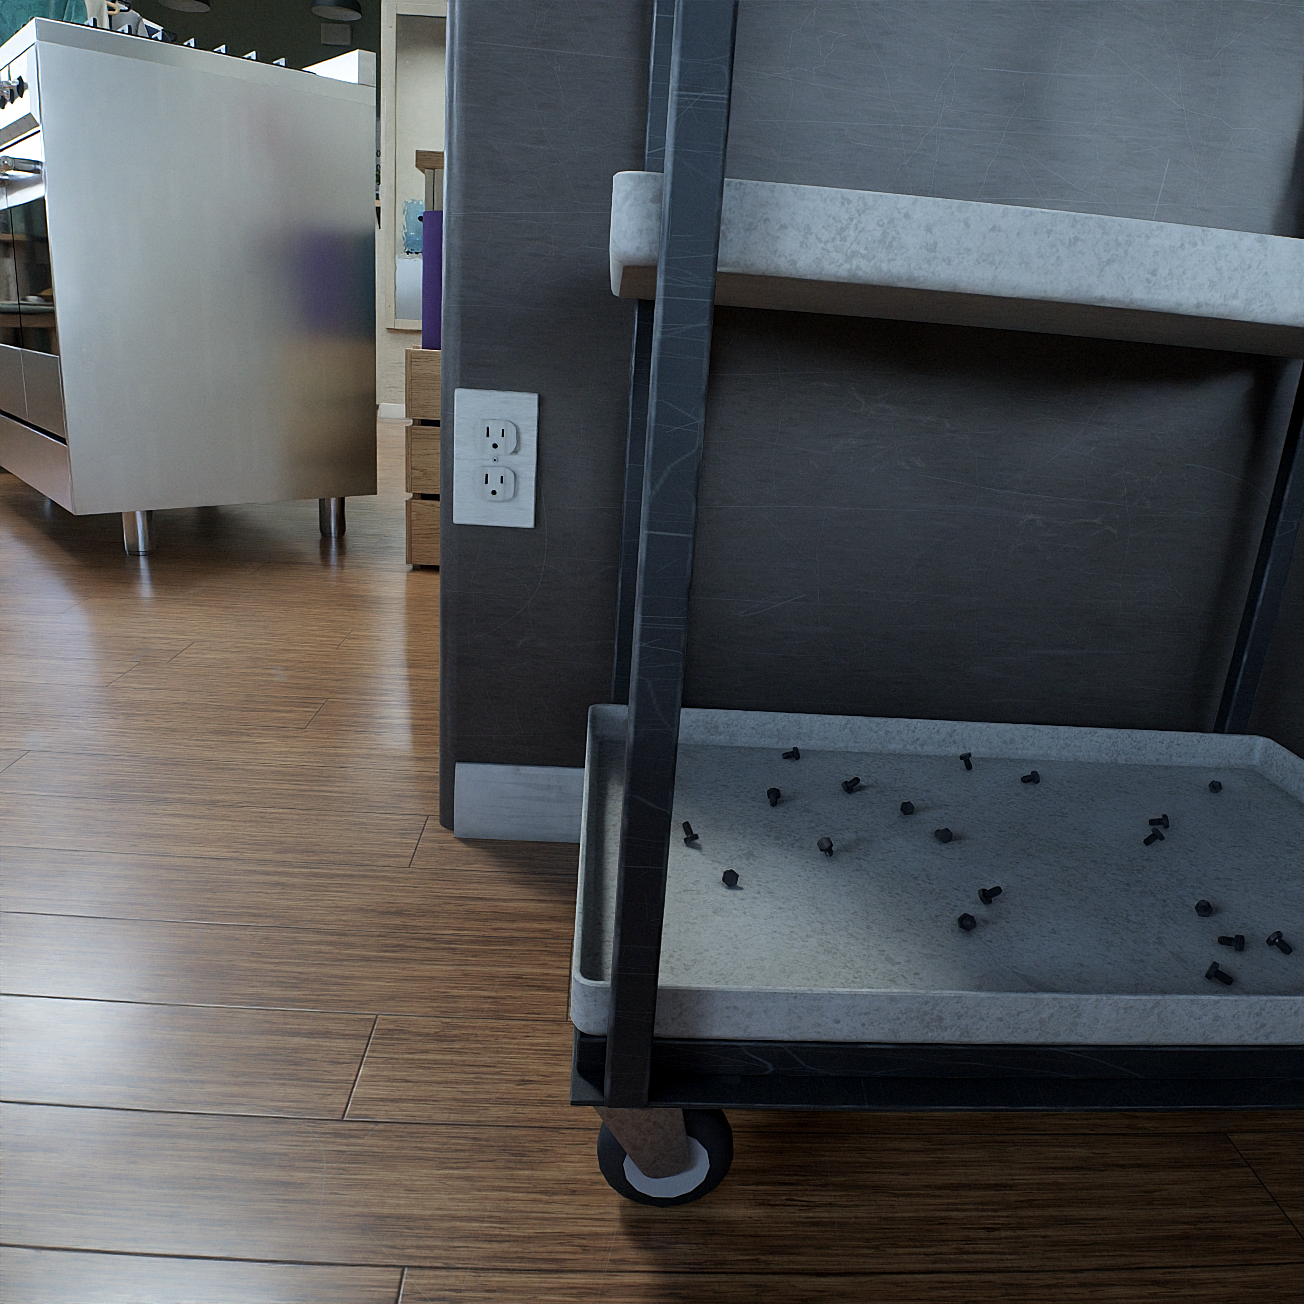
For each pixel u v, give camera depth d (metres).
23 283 1.792
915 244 0.384
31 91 1.522
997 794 0.802
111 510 1.771
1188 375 0.837
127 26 1.582
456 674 0.894
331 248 1.914
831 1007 0.495
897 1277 0.510
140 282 1.699
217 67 1.684
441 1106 0.606
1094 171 0.782
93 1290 0.466
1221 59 0.759
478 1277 0.494
